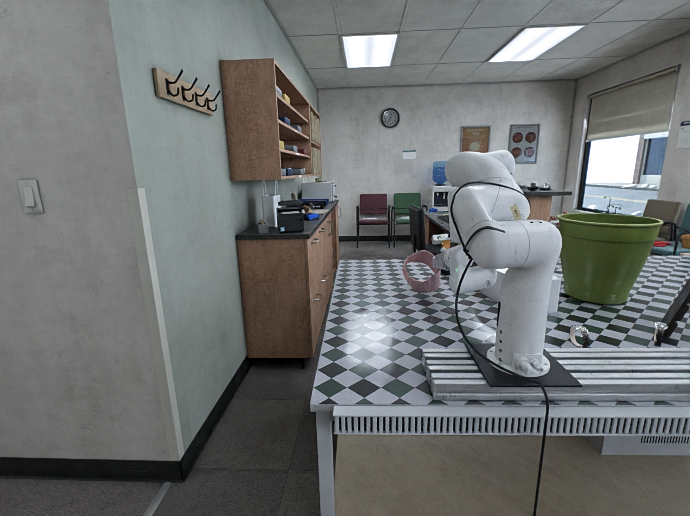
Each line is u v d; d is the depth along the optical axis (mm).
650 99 4405
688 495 1164
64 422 1505
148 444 1509
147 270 1323
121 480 1549
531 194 2767
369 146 6261
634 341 982
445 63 4785
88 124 1212
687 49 3850
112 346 1408
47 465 1558
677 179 3989
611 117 5098
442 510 1134
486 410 723
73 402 1479
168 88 1421
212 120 1886
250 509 1405
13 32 1157
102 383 1450
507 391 748
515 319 743
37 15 1141
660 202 4101
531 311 727
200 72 1752
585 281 1240
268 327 2338
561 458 1324
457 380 750
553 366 783
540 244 693
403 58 4540
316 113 3758
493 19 3406
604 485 1208
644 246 1147
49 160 1248
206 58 1821
